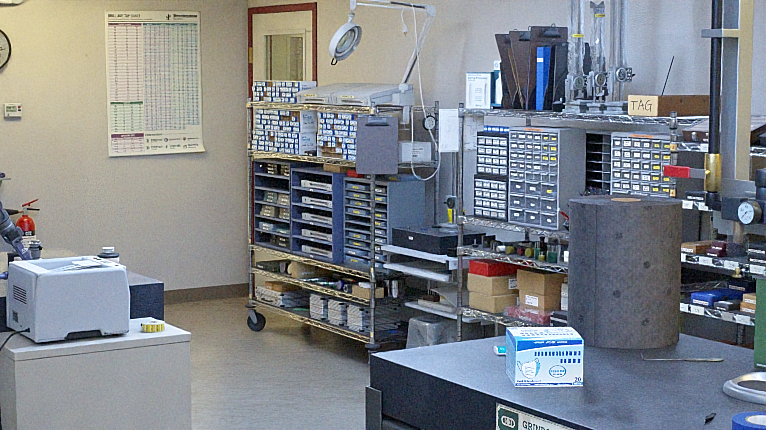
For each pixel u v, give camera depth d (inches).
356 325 306.81
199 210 392.47
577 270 148.02
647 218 144.03
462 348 145.76
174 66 384.03
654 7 253.11
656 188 223.78
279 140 331.51
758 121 203.32
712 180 101.41
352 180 308.24
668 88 251.28
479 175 264.48
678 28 248.16
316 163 332.48
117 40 374.06
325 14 356.60
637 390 126.68
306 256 324.19
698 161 223.29
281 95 333.07
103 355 189.99
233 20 392.65
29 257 208.42
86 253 375.06
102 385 190.32
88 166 373.03
